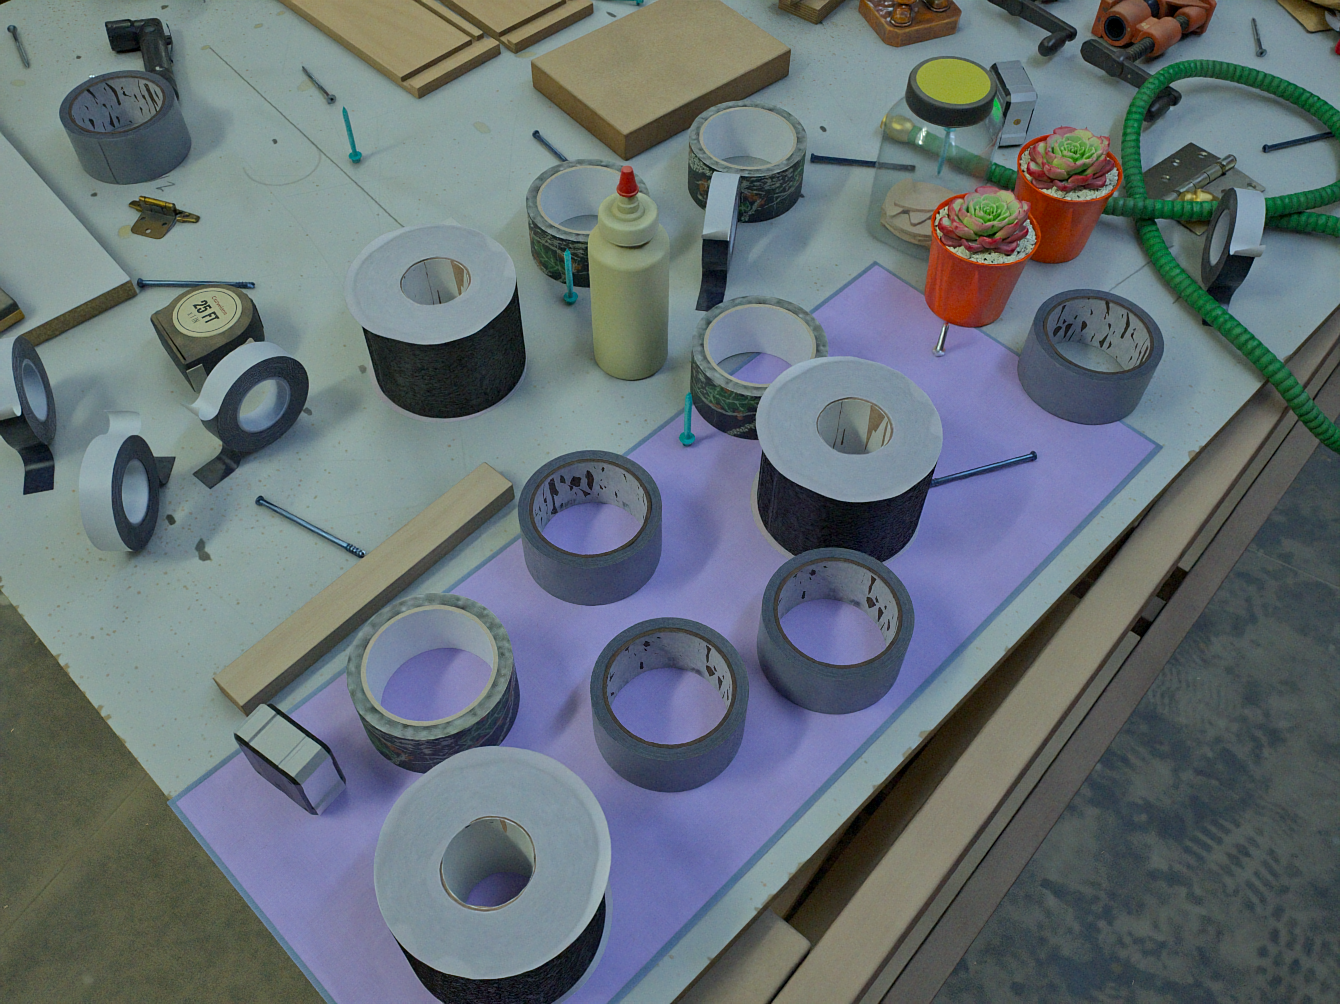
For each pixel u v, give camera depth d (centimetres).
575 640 86.9
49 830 154.4
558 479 90.0
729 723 77.7
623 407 99.5
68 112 112.4
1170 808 157.9
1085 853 154.3
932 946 123.5
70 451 96.2
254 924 148.0
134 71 116.0
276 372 92.8
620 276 91.5
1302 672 169.6
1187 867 153.4
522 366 100.9
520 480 95.1
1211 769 161.1
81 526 92.1
